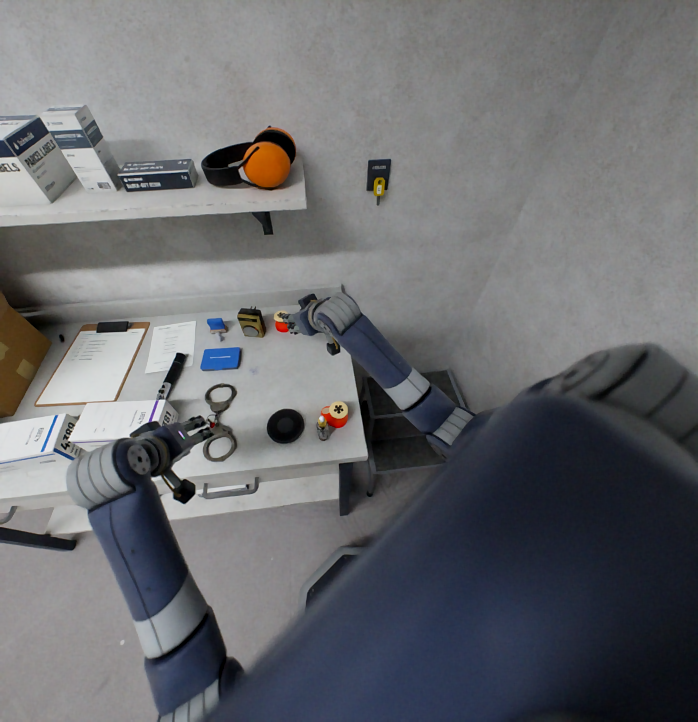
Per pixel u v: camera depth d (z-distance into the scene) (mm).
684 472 116
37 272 918
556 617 89
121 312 1036
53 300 1002
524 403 145
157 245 895
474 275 1126
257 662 110
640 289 620
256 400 864
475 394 1323
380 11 581
